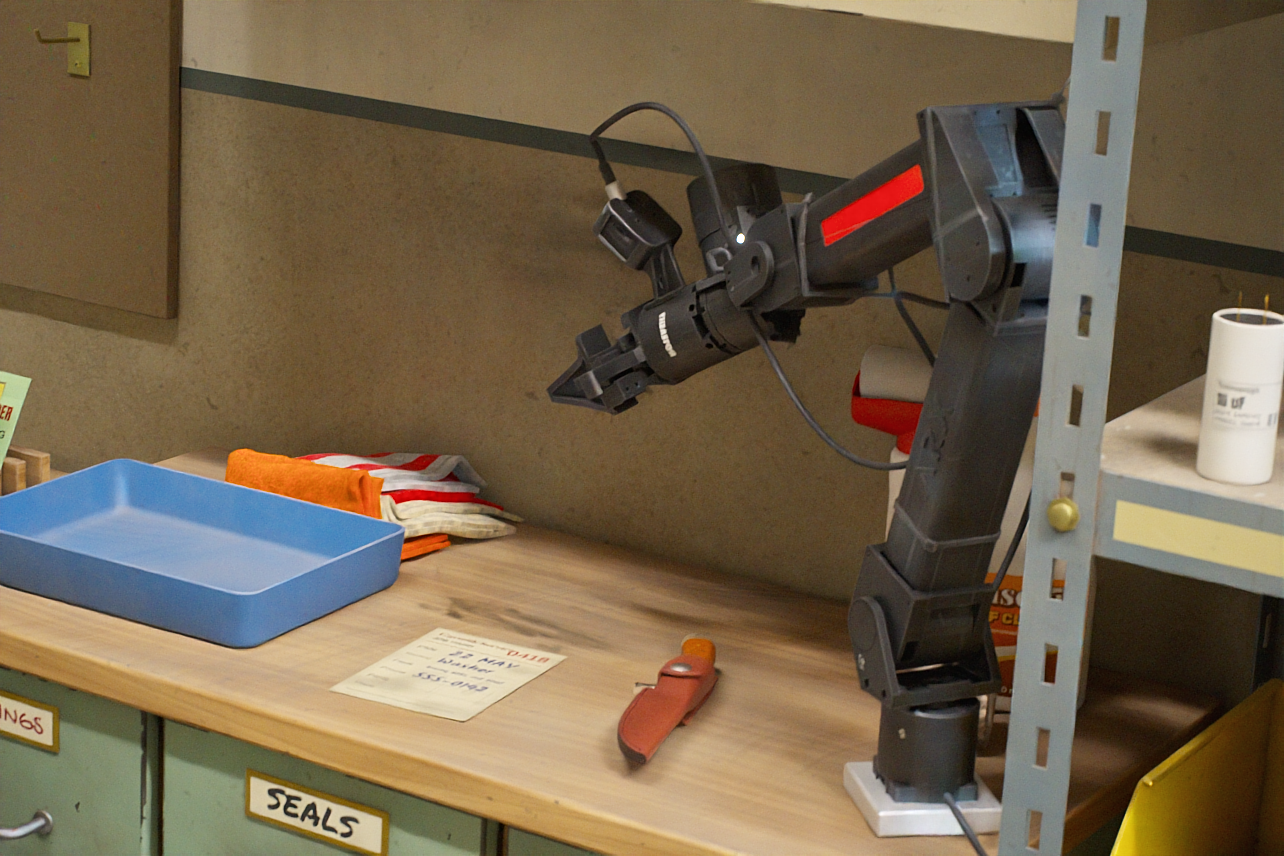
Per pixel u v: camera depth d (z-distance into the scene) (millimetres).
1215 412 1587
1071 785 1906
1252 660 2020
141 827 2061
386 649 2079
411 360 2421
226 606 2050
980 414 1726
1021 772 1673
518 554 2296
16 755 2113
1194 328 2047
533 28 2290
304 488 2247
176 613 2076
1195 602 2089
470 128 2342
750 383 2250
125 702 2027
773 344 2232
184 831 2039
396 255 2407
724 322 1976
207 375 2544
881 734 1833
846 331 2196
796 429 2237
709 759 1915
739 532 2283
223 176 2489
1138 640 2119
